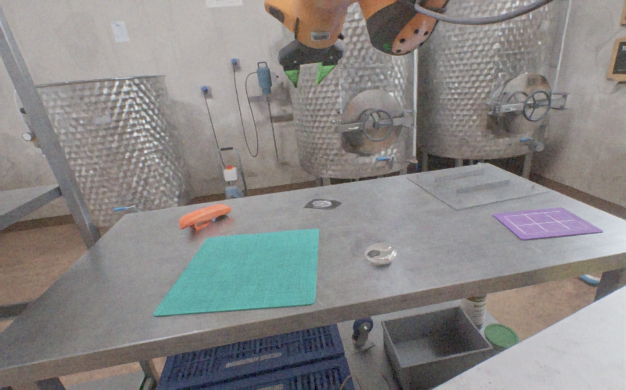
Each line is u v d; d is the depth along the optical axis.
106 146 2.015
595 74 2.298
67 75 2.683
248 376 1.038
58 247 2.679
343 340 1.215
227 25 2.736
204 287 0.635
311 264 0.676
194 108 2.938
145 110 2.111
